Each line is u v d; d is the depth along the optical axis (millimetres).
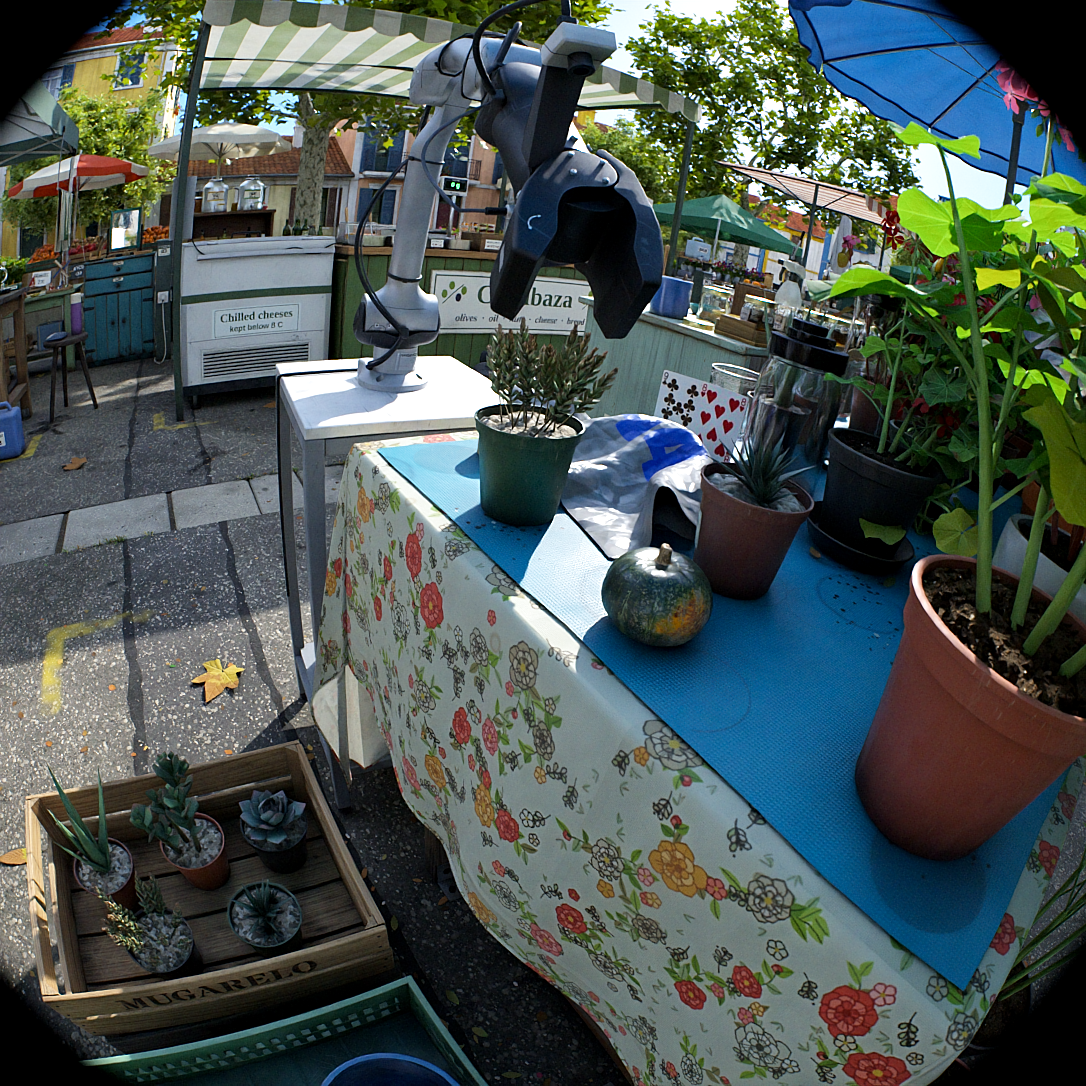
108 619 1363
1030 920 189
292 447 2543
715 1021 268
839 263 987
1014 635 216
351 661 748
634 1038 346
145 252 3483
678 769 294
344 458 2494
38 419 2616
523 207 320
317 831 751
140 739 1060
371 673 688
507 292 348
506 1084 617
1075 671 183
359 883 572
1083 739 161
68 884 538
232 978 441
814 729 325
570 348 445
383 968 577
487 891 441
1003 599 254
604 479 562
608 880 336
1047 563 289
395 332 815
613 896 334
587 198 350
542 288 3567
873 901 217
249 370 2935
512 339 419
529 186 324
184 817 556
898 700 246
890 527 488
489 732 430
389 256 2961
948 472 455
